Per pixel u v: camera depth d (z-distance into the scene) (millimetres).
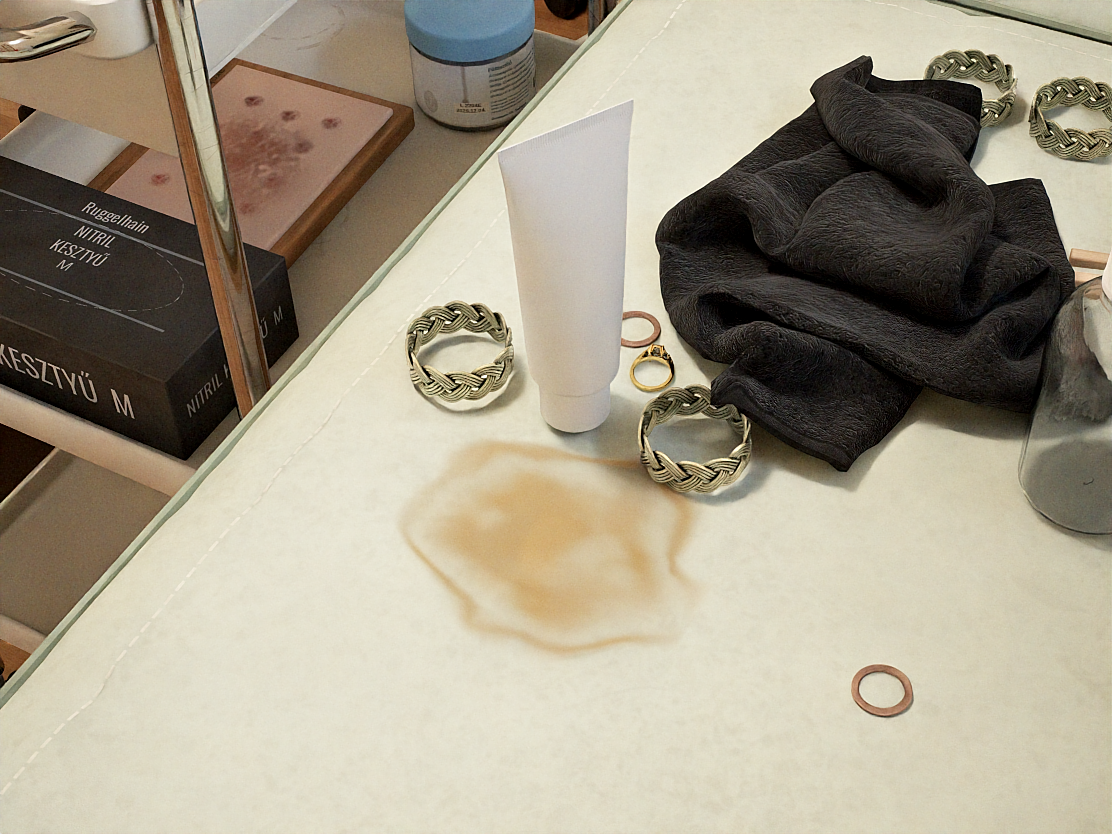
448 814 674
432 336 847
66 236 1118
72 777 689
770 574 749
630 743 693
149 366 1035
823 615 733
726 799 677
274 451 812
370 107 1268
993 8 1078
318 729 703
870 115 887
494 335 847
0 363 1107
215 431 1091
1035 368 790
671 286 859
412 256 916
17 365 1098
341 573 756
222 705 713
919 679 711
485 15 1245
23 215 1134
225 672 722
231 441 846
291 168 1223
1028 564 749
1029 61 994
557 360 766
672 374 828
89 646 742
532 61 1281
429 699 711
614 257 740
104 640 741
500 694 712
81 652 741
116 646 736
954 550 757
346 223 1224
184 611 745
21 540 1404
